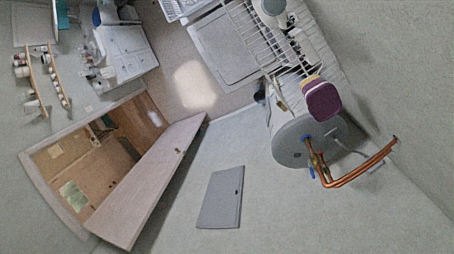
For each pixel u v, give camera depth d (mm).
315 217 230
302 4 657
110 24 1433
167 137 1440
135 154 1724
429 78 140
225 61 1179
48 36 661
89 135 1066
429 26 131
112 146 1497
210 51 1188
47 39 635
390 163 322
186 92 2000
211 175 787
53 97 433
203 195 552
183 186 660
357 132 701
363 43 332
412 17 160
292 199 406
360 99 511
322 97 426
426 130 136
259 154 956
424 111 151
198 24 1226
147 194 385
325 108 421
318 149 566
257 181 648
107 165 998
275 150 576
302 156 562
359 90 484
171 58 2061
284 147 574
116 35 1436
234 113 1910
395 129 278
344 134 578
